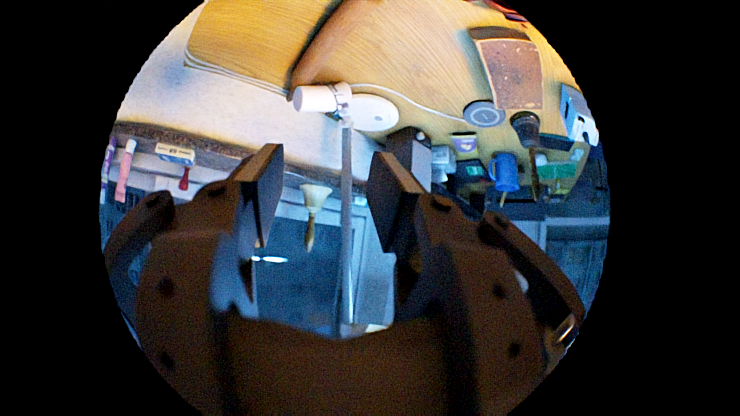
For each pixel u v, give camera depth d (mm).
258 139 386
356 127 486
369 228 769
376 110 399
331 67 303
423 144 489
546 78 155
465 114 358
